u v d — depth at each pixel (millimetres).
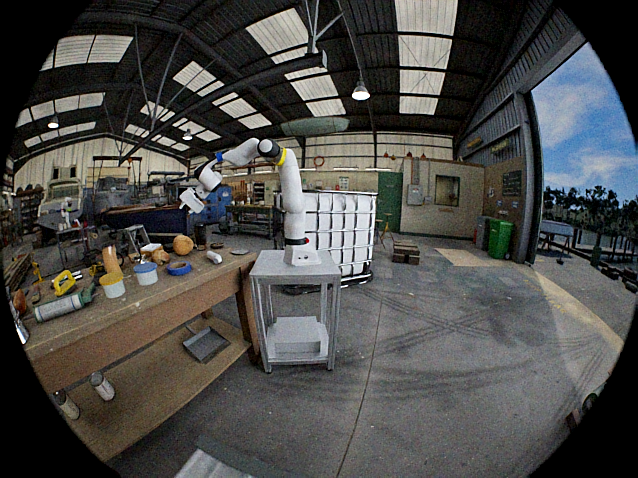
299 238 1013
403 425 579
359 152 9248
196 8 1723
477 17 1456
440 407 631
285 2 2292
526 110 2049
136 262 556
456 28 2129
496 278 2224
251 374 949
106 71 1875
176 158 12675
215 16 2307
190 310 619
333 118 5944
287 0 2239
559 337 617
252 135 10208
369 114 7280
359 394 842
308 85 5799
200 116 7287
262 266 958
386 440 505
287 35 3465
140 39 1737
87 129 4171
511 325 1130
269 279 869
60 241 2058
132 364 520
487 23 1451
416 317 1611
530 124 2181
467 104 4896
